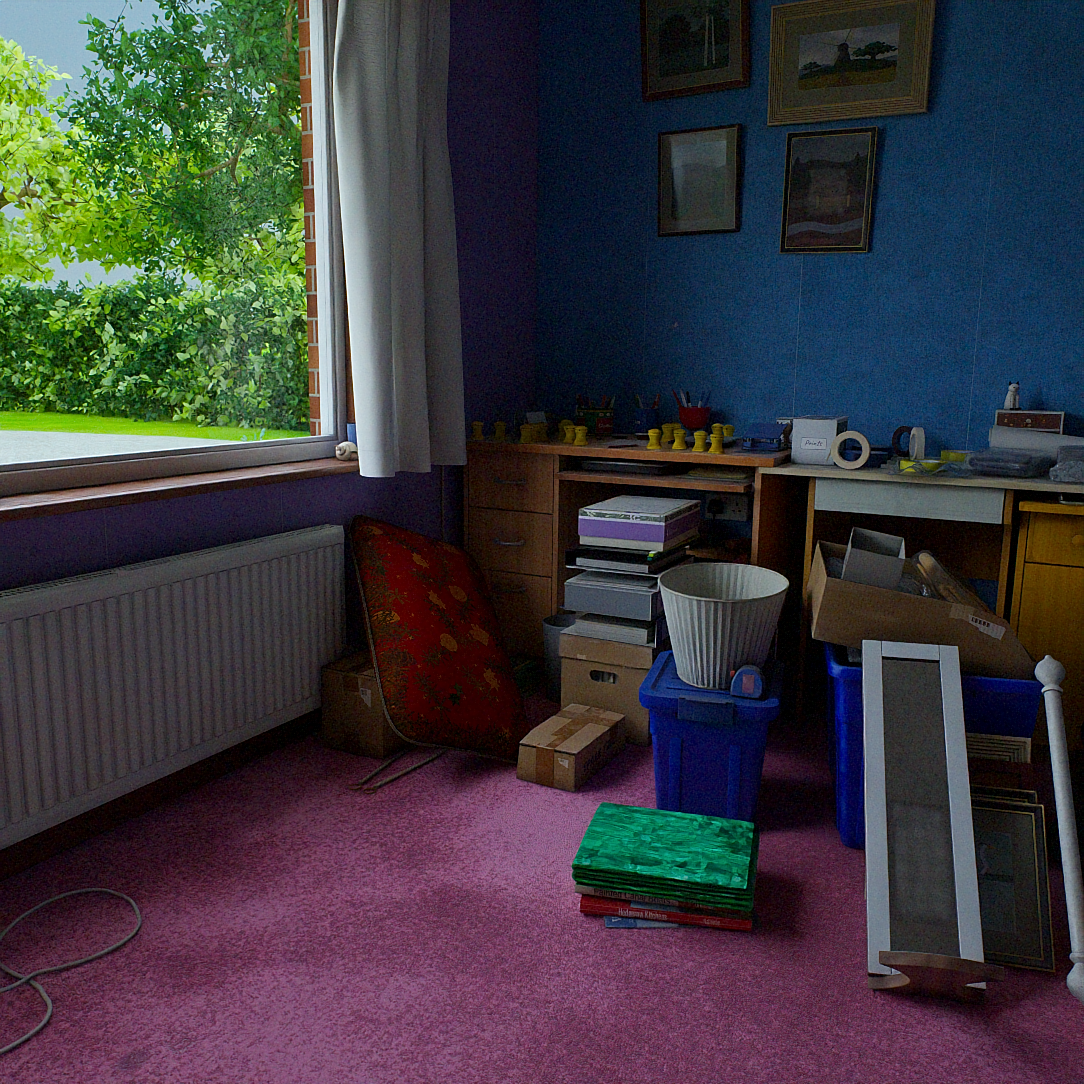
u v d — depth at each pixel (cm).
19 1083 139.4
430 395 293.9
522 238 348.3
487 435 340.1
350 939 175.0
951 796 177.2
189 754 220.8
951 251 293.9
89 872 196.7
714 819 199.5
